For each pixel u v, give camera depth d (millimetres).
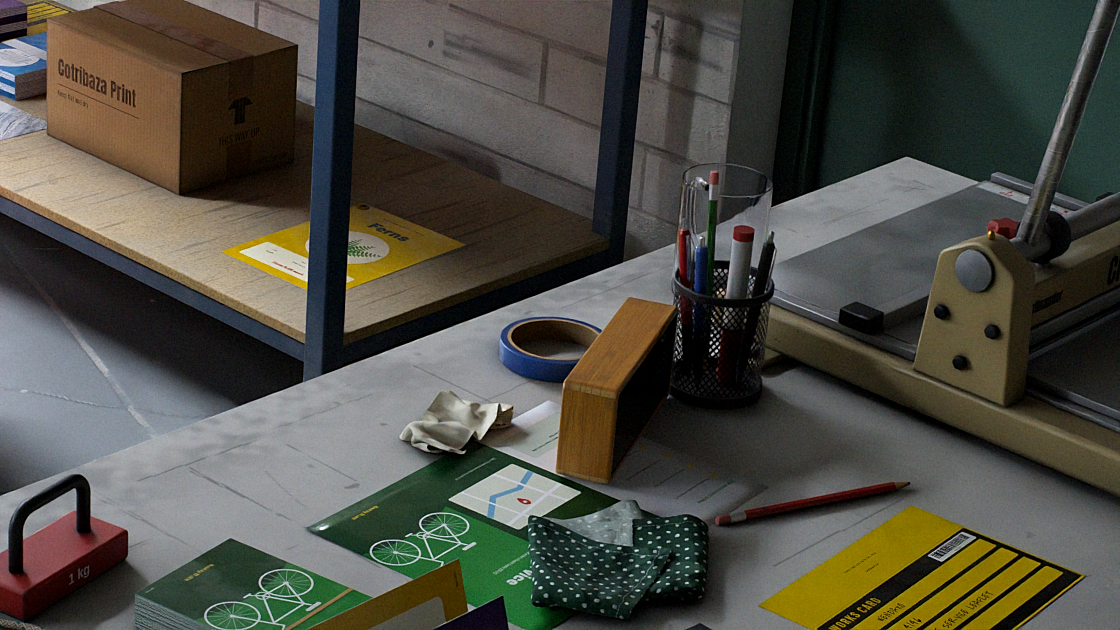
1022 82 3690
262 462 1930
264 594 1697
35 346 3920
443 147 4288
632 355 1962
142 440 3666
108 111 4005
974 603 1819
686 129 3918
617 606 1749
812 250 2280
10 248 4253
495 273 3761
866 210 2507
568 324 2166
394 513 1873
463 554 1826
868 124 3894
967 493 1974
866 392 2126
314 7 4414
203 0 4610
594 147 4056
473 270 3764
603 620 1759
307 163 4108
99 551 1747
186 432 1965
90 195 3913
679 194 3961
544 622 1749
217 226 3840
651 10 3906
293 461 1935
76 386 3806
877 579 1839
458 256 3808
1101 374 2085
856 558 1865
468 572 1803
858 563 1859
